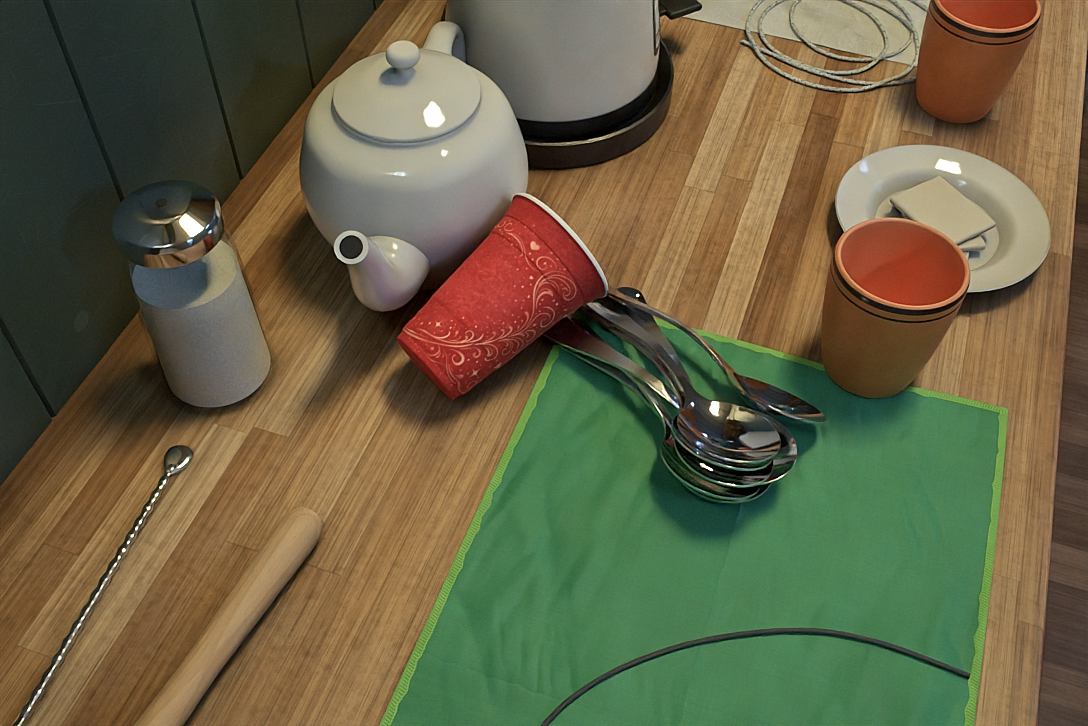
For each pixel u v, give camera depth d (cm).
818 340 69.2
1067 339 192.0
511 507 61.1
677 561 59.1
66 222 60.9
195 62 68.6
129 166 65.0
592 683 54.5
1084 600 160.5
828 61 87.5
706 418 61.6
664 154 80.1
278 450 63.3
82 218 62.1
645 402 64.2
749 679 55.0
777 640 56.4
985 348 69.0
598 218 75.8
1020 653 56.2
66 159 59.6
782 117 83.0
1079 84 86.1
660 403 63.6
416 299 70.8
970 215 73.6
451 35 71.7
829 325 63.7
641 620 56.9
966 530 60.6
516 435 64.1
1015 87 85.7
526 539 59.8
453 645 55.9
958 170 77.3
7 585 57.7
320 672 55.0
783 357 68.2
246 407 65.2
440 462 63.0
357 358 67.7
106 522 60.2
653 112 79.6
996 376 67.6
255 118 77.1
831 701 54.4
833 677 55.2
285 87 79.9
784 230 75.3
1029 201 75.0
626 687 54.7
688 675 55.1
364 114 62.9
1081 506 170.6
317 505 61.0
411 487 61.9
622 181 78.2
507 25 72.6
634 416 65.1
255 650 55.7
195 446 63.4
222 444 63.5
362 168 62.7
